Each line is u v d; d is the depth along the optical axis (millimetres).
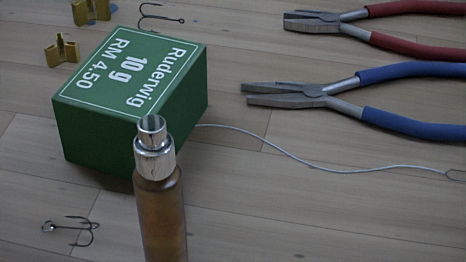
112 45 357
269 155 360
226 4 470
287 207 333
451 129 362
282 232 322
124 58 349
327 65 418
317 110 387
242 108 388
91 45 434
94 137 332
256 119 381
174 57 349
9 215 328
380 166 354
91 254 311
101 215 329
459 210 330
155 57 349
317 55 426
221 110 387
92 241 317
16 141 368
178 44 357
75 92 328
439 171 348
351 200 336
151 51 353
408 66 404
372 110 373
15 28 451
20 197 337
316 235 320
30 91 400
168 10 464
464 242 315
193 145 366
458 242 315
